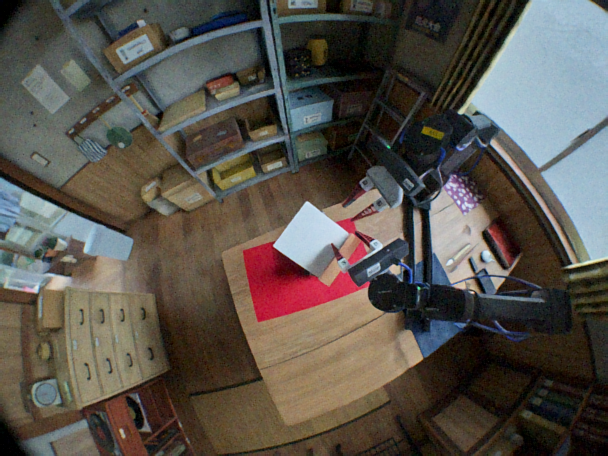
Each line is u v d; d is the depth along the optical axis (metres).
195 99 0.812
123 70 0.374
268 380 0.442
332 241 0.419
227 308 1.165
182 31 0.423
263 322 0.525
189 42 0.434
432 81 0.730
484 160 0.680
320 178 1.649
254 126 1.276
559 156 0.341
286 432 0.771
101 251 0.993
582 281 0.279
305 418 0.385
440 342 0.471
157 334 0.993
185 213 1.514
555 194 0.406
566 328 0.100
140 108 0.715
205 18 0.513
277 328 0.518
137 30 0.285
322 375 0.451
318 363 0.469
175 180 1.201
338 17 0.559
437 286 0.213
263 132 1.142
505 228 0.625
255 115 1.230
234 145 1.116
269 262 0.611
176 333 1.053
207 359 0.990
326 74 0.927
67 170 0.626
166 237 1.406
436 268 0.586
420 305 0.231
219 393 0.879
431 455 0.515
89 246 0.877
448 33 0.471
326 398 0.416
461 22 0.383
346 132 1.497
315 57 0.888
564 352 0.320
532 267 0.551
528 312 0.141
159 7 0.339
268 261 0.613
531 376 0.457
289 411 0.395
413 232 0.629
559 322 0.109
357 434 0.758
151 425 0.531
